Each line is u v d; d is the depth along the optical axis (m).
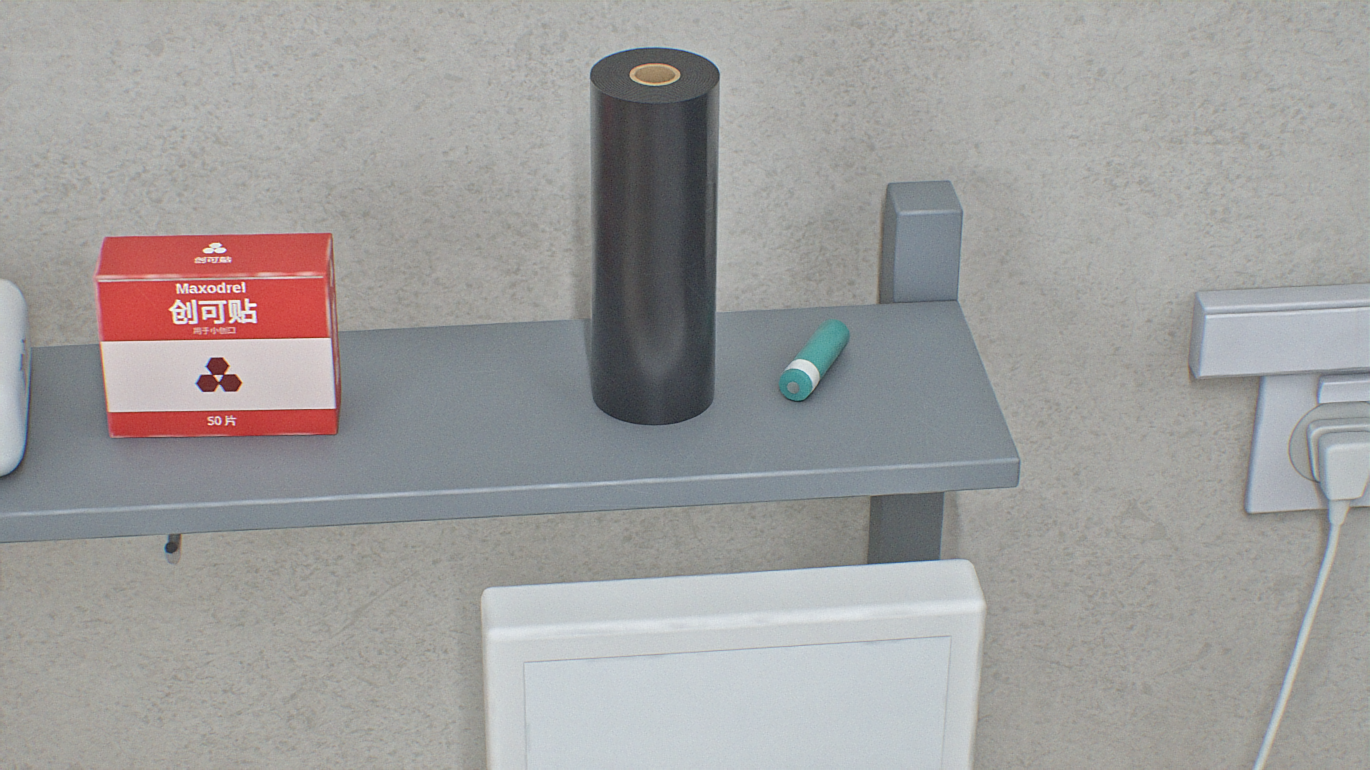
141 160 1.308
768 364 1.285
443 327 1.311
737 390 1.267
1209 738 1.552
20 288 1.334
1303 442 1.446
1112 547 1.478
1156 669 1.523
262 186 1.321
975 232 1.374
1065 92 1.341
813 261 1.373
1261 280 1.405
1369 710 1.555
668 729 1.193
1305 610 1.514
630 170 1.182
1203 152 1.365
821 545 1.458
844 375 1.278
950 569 1.198
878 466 1.217
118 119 1.296
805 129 1.337
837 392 1.266
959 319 1.320
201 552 1.420
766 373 1.279
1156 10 1.324
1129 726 1.541
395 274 1.352
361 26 1.286
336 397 1.231
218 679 1.460
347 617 1.449
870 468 1.217
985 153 1.353
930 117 1.340
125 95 1.291
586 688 1.177
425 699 1.481
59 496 1.193
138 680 1.456
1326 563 1.466
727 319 1.318
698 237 1.204
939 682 1.195
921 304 1.331
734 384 1.271
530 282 1.362
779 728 1.199
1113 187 1.370
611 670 1.174
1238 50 1.339
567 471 1.212
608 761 1.198
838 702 1.195
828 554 1.461
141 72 1.286
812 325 1.314
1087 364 1.419
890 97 1.333
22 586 1.419
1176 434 1.447
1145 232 1.384
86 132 1.298
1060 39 1.327
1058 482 1.454
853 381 1.274
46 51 1.275
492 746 1.190
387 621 1.453
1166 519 1.473
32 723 1.462
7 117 1.289
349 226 1.337
